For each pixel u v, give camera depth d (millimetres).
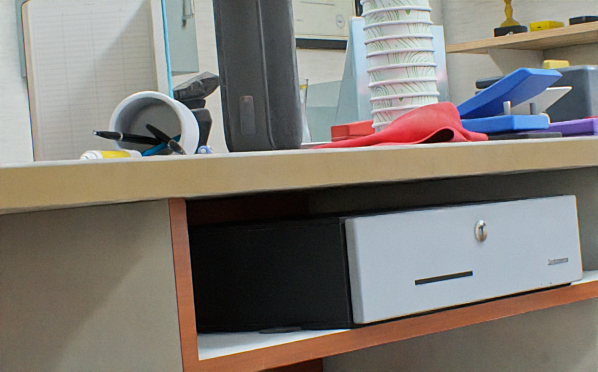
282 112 1366
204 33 3460
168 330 1186
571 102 2210
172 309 1183
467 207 1497
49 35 1716
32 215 1277
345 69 2132
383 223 1383
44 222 1269
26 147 3019
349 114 2164
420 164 1400
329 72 3815
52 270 1265
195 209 1977
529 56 4012
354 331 1352
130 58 1727
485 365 1991
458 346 2016
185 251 1190
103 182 1085
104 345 1230
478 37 4171
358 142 1519
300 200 2149
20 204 1023
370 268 1362
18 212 1249
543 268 1601
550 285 1611
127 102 1480
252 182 1213
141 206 1199
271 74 1363
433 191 2031
